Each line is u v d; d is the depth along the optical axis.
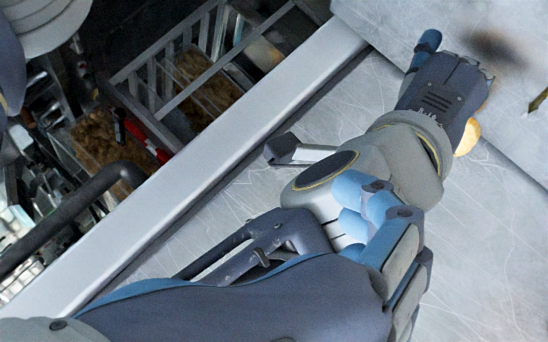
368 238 0.272
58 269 0.713
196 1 2.649
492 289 0.731
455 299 0.724
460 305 0.722
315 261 0.200
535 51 0.627
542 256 0.747
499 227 0.756
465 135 0.689
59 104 2.525
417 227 0.234
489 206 0.764
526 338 0.714
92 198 0.781
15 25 0.501
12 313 0.694
